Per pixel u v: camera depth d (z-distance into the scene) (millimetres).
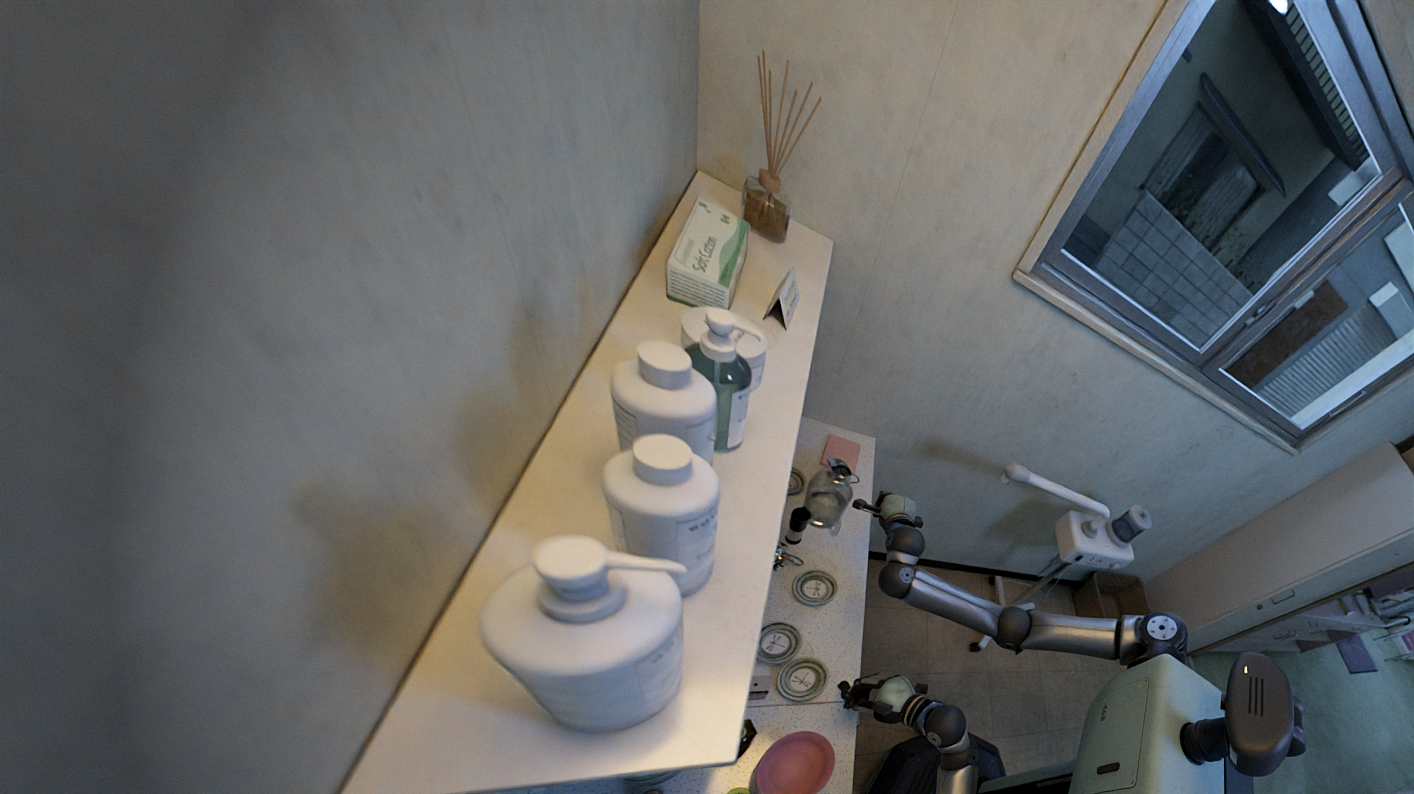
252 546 212
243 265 186
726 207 758
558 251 409
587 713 323
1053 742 2116
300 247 205
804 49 669
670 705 410
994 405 1353
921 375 1211
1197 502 2116
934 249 943
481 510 380
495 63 292
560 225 404
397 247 252
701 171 763
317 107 200
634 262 587
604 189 468
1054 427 1486
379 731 312
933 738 794
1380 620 3559
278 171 191
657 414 368
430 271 277
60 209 139
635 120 503
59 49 132
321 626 256
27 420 141
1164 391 1434
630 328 557
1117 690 864
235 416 194
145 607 179
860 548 1164
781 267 768
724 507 522
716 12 625
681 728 407
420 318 278
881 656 1819
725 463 547
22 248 133
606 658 266
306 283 211
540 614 250
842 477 1140
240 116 175
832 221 866
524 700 358
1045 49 716
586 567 230
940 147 798
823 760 871
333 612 262
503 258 339
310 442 228
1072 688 2345
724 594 479
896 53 690
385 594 297
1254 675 639
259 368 199
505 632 245
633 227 560
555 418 465
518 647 246
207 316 178
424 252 270
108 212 148
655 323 580
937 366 1195
